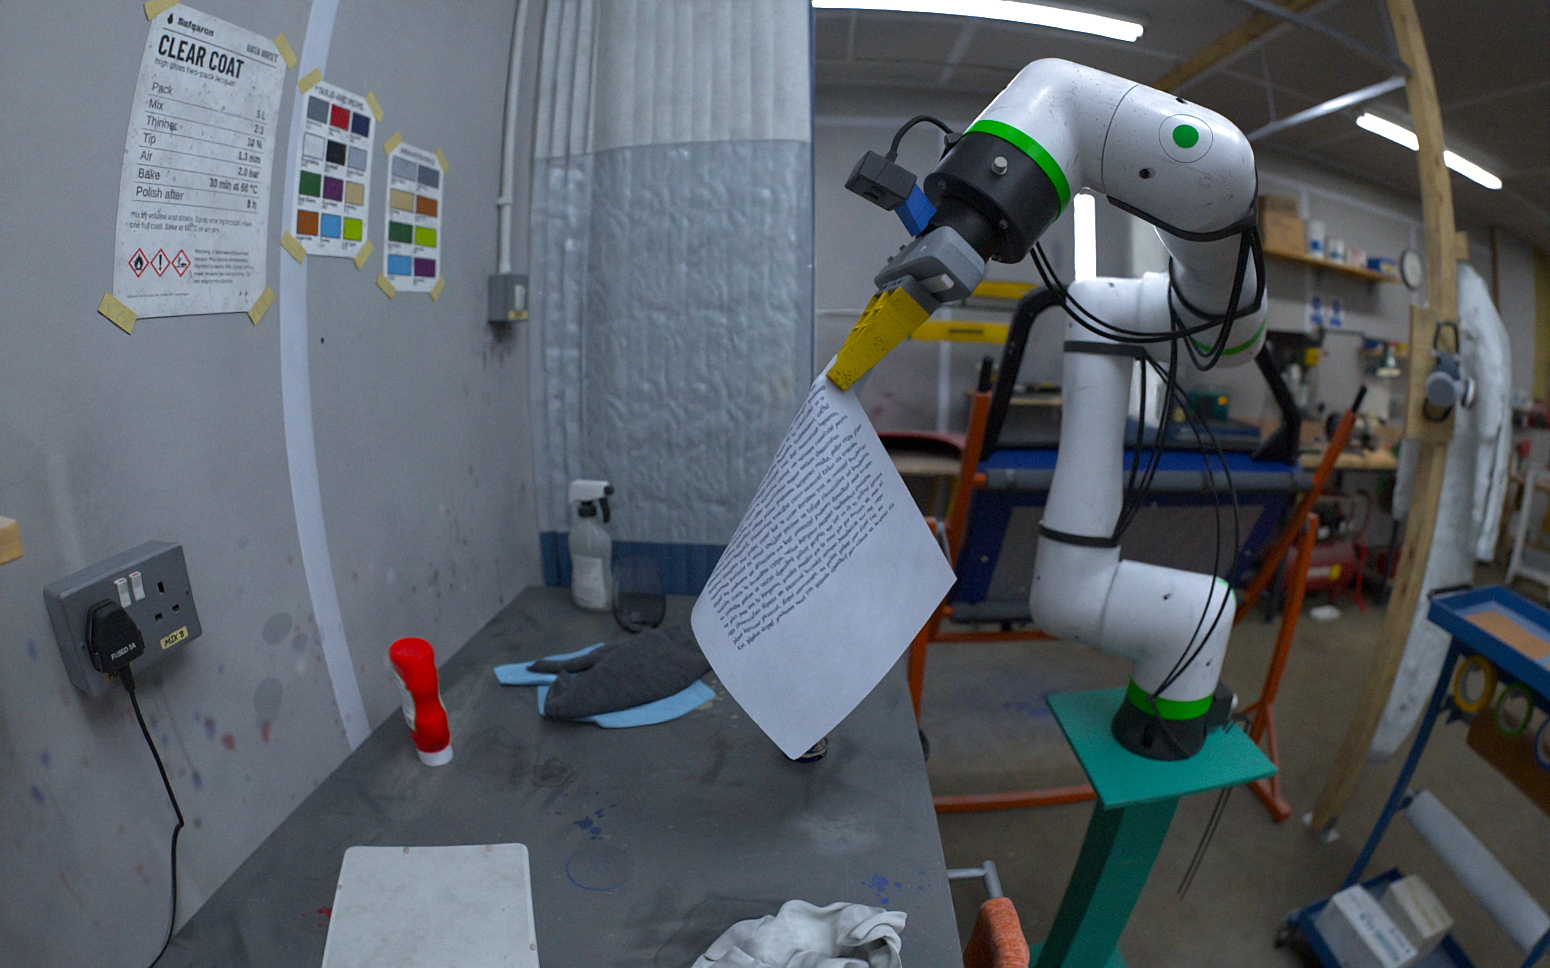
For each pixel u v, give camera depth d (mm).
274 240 546
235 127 448
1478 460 999
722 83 1108
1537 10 608
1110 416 842
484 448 1095
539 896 501
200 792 405
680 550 1272
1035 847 1608
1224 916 1169
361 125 660
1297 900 1122
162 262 391
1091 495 852
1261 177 3045
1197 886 1308
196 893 353
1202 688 752
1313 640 2570
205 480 472
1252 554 1702
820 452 494
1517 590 2486
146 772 342
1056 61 465
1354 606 2855
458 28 835
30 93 187
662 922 487
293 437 609
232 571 505
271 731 532
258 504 551
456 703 821
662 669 914
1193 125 382
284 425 593
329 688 648
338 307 677
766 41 1086
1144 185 427
